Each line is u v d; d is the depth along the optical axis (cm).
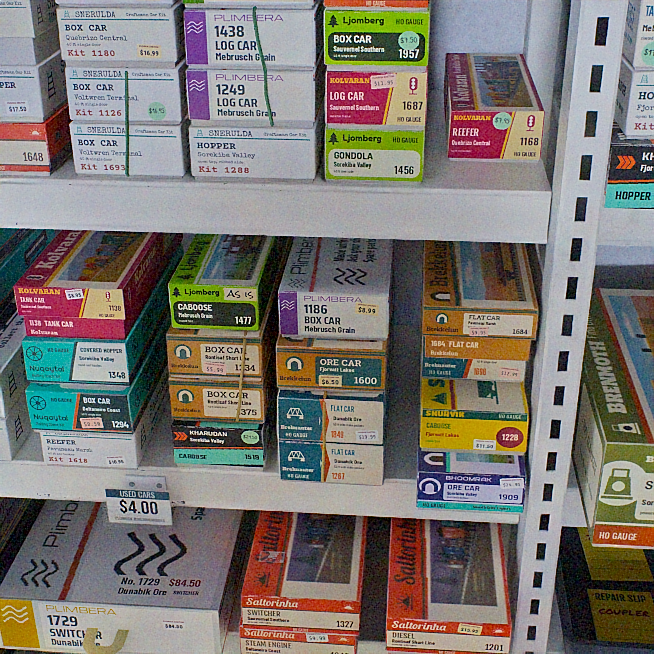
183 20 65.9
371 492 78.2
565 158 61.1
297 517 82.7
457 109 69.8
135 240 79.4
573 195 62.0
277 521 82.3
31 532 89.8
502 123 69.7
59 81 69.9
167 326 84.8
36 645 84.3
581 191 61.8
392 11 61.9
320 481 76.5
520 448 73.2
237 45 63.7
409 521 82.1
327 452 75.2
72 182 68.5
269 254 77.7
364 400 73.0
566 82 61.5
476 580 75.8
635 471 66.8
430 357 75.0
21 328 82.6
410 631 72.7
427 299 69.9
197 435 77.1
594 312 82.7
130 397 74.7
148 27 63.6
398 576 76.3
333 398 73.3
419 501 73.2
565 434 69.9
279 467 76.3
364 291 71.7
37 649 89.1
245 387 75.3
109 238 79.8
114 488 77.1
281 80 64.4
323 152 73.4
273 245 79.7
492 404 72.8
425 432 73.2
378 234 68.2
